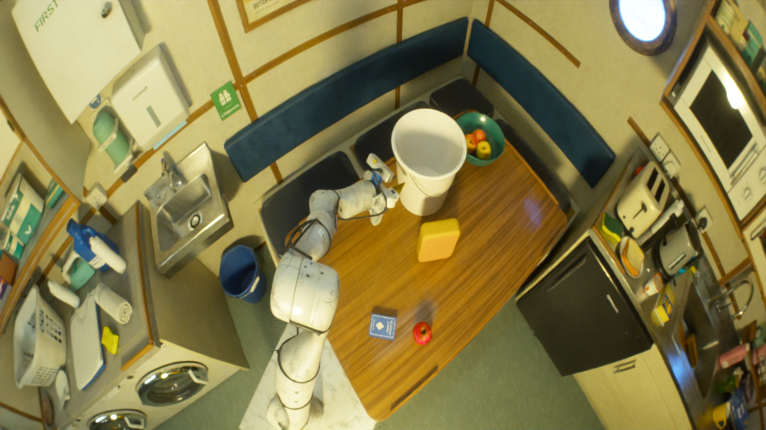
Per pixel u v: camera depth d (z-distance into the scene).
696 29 0.403
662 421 0.742
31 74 0.286
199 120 1.044
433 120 1.073
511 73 1.589
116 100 0.628
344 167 1.602
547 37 1.281
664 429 0.726
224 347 1.345
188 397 1.206
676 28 0.598
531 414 1.412
